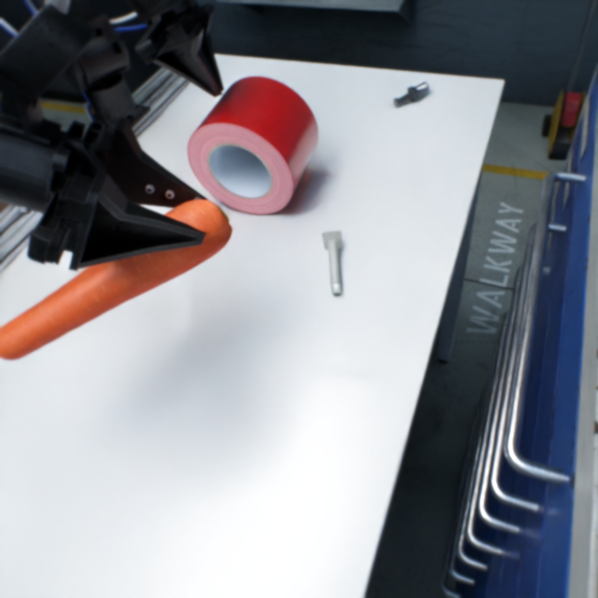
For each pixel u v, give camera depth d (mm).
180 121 782
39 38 252
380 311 508
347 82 814
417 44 2178
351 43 2281
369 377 461
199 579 366
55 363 503
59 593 368
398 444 417
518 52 2056
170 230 328
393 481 399
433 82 790
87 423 456
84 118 2487
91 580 372
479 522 798
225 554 375
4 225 628
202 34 486
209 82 530
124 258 325
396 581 1078
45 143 295
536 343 591
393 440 420
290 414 444
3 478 430
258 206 609
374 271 544
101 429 451
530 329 391
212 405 457
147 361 495
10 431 458
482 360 1407
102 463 430
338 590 353
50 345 519
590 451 271
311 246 578
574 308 405
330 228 594
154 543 385
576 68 1856
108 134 366
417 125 717
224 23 2432
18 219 646
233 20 2402
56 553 386
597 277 347
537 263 434
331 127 733
